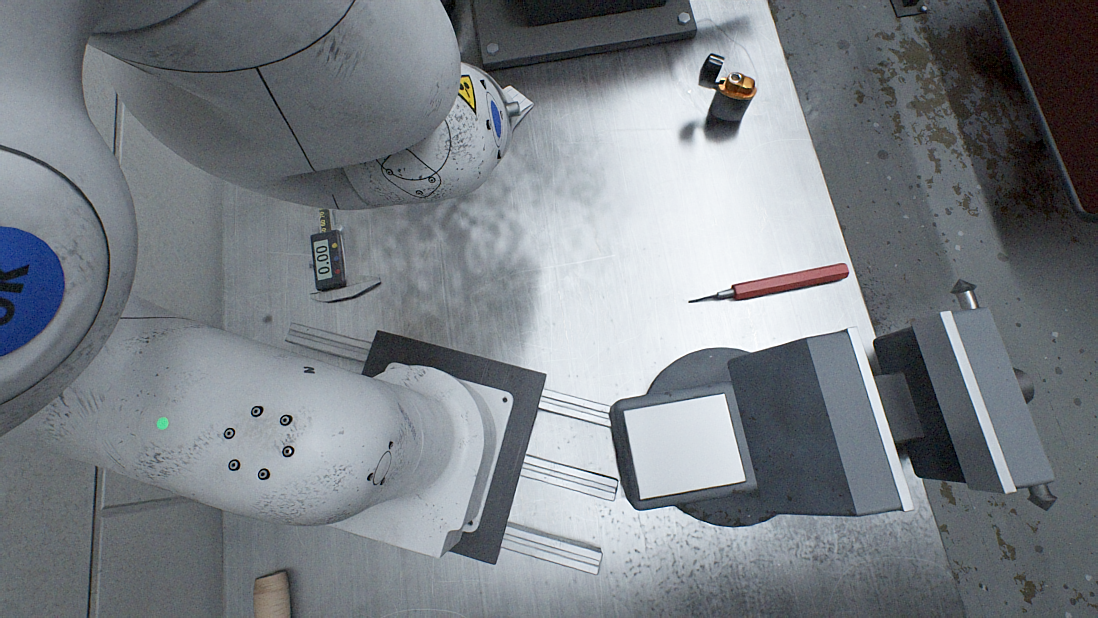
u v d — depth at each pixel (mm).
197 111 180
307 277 571
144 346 243
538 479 493
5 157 76
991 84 1628
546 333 549
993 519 1319
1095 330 1430
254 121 169
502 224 581
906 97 1624
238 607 491
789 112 607
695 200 583
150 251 505
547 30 627
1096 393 1389
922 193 1543
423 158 266
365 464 243
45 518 365
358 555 500
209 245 596
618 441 440
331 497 235
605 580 489
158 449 228
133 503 439
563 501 507
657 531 499
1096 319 1438
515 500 509
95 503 405
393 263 573
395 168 270
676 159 596
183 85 142
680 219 577
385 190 285
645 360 539
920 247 1502
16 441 226
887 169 1565
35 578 352
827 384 367
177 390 232
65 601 370
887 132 1596
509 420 502
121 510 426
